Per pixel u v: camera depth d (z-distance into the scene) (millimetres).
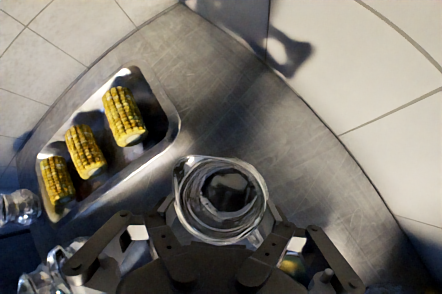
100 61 287
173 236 76
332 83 140
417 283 124
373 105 111
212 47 247
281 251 70
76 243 164
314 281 59
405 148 101
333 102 158
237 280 50
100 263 54
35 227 230
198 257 69
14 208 181
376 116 115
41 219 231
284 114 208
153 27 283
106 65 280
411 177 107
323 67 136
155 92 196
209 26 260
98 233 69
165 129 225
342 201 175
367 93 109
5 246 429
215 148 211
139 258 192
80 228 214
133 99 217
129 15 257
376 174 157
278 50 177
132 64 215
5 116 213
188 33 263
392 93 87
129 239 90
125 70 219
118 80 225
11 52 154
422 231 115
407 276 131
